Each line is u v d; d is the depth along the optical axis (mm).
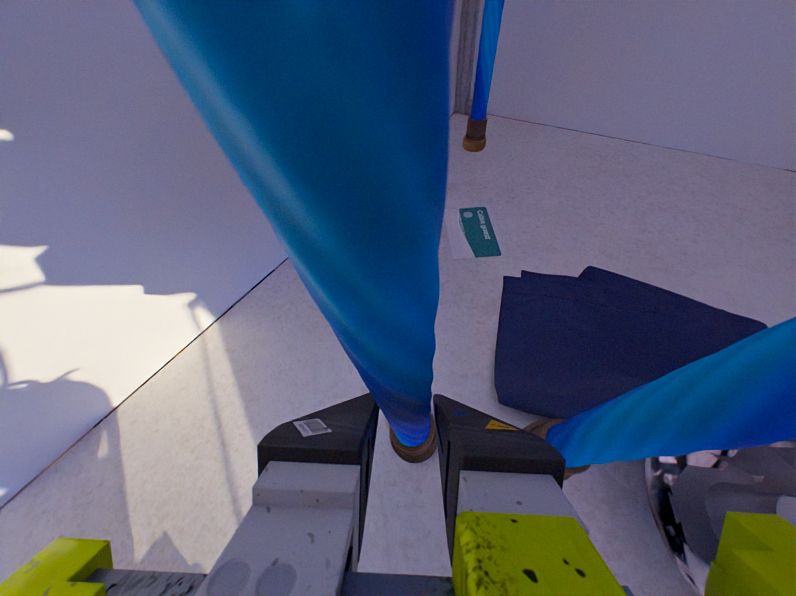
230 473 197
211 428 215
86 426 218
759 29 286
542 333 232
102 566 60
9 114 133
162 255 212
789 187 325
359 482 67
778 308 239
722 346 216
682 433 77
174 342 248
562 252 293
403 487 185
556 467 67
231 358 249
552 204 338
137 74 162
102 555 60
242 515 182
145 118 172
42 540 182
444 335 247
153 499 191
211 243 239
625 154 388
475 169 393
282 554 50
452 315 258
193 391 234
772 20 279
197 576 58
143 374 238
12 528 187
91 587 53
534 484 64
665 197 331
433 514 175
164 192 196
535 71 411
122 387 228
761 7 277
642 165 370
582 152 399
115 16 147
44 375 184
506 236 312
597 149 400
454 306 264
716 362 67
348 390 225
